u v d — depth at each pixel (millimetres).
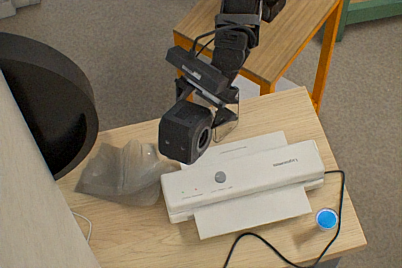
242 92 2260
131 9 2819
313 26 1778
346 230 1306
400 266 2156
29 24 2798
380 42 2683
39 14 2828
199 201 1279
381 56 2642
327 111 2504
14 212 462
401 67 2610
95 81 2616
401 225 2238
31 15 2827
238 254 1288
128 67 2648
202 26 1789
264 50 1737
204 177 1300
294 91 1494
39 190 594
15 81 582
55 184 708
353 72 2601
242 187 1286
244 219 1292
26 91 598
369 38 2695
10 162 490
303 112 1462
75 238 766
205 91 1212
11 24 2804
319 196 1350
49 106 628
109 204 1355
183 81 1268
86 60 2676
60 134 675
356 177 2348
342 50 2663
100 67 2653
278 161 1314
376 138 2433
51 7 2847
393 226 2238
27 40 549
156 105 2543
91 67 2655
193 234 1314
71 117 654
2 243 402
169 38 2723
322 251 1284
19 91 596
